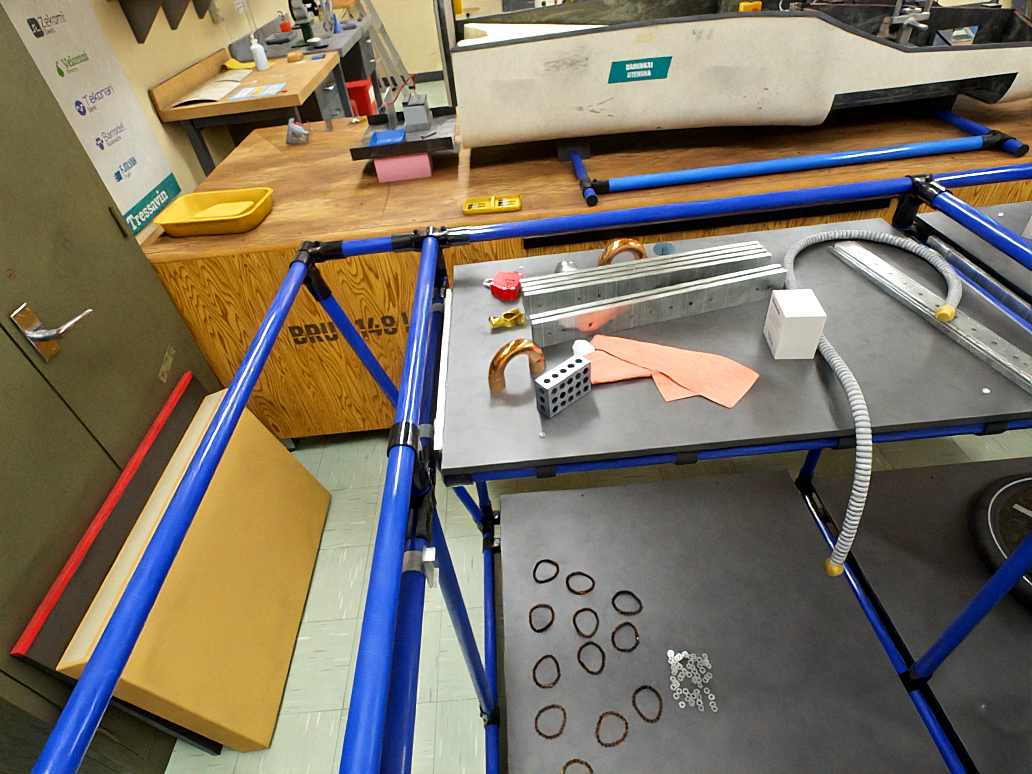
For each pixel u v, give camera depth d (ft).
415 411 2.163
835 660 3.842
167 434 4.499
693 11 6.055
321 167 6.121
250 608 4.443
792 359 2.526
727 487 5.012
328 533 5.707
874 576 4.257
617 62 4.705
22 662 3.167
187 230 4.980
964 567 4.238
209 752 4.201
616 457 2.243
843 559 2.330
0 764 3.692
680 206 3.239
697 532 4.700
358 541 5.595
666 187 4.789
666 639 4.065
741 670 3.856
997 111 5.317
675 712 3.704
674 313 2.829
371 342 5.447
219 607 4.164
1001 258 2.956
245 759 4.218
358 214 5.037
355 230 4.781
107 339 4.061
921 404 2.244
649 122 5.029
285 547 5.052
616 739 3.622
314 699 4.494
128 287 4.338
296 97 7.681
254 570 4.610
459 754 4.097
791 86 4.607
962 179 3.178
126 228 4.394
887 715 3.567
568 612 4.293
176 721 3.791
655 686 3.836
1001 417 2.176
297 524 5.310
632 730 3.651
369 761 1.273
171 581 3.853
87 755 3.652
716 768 3.449
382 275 4.979
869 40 4.318
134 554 3.735
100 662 1.507
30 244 3.494
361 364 5.618
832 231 3.249
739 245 3.046
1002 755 3.350
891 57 4.392
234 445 4.841
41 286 3.543
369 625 1.507
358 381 5.760
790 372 2.463
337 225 4.899
